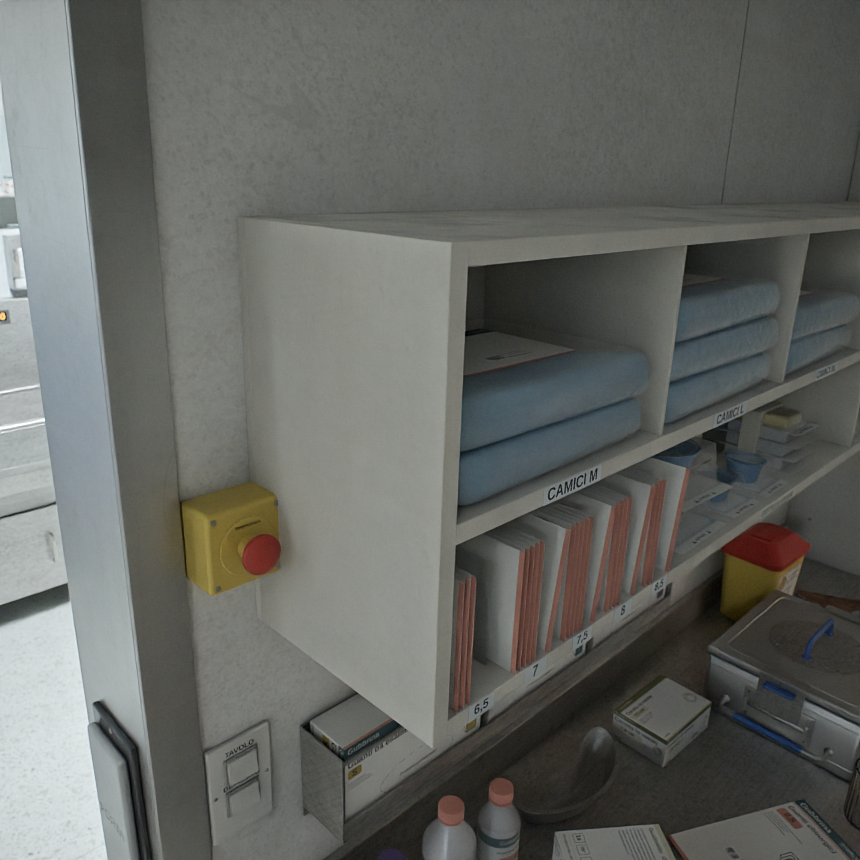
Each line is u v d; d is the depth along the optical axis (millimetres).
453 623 638
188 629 757
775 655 1371
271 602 792
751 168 1389
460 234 573
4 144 2932
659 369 788
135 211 618
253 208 700
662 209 1063
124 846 827
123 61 582
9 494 2795
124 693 775
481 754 1199
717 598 1776
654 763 1288
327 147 740
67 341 682
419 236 544
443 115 834
